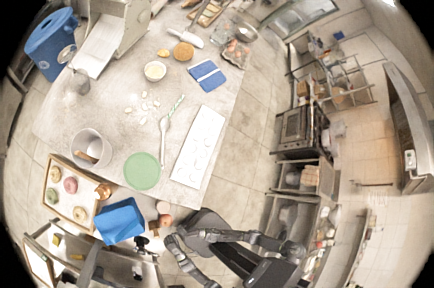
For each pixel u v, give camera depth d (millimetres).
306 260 1058
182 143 547
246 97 2005
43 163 608
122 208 492
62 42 381
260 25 2643
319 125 1595
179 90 558
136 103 462
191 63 599
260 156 2014
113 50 368
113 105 413
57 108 273
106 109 398
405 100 470
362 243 828
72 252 395
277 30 2947
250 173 1884
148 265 681
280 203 1817
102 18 265
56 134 275
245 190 1812
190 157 546
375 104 1349
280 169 2234
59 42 342
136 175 381
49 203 308
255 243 767
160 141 502
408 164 425
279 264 544
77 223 412
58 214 338
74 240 438
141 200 684
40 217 458
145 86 483
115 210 474
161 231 712
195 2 628
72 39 512
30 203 390
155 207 719
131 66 450
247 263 818
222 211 1606
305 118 1732
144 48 479
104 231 422
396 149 938
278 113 2378
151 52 497
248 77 2092
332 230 1298
